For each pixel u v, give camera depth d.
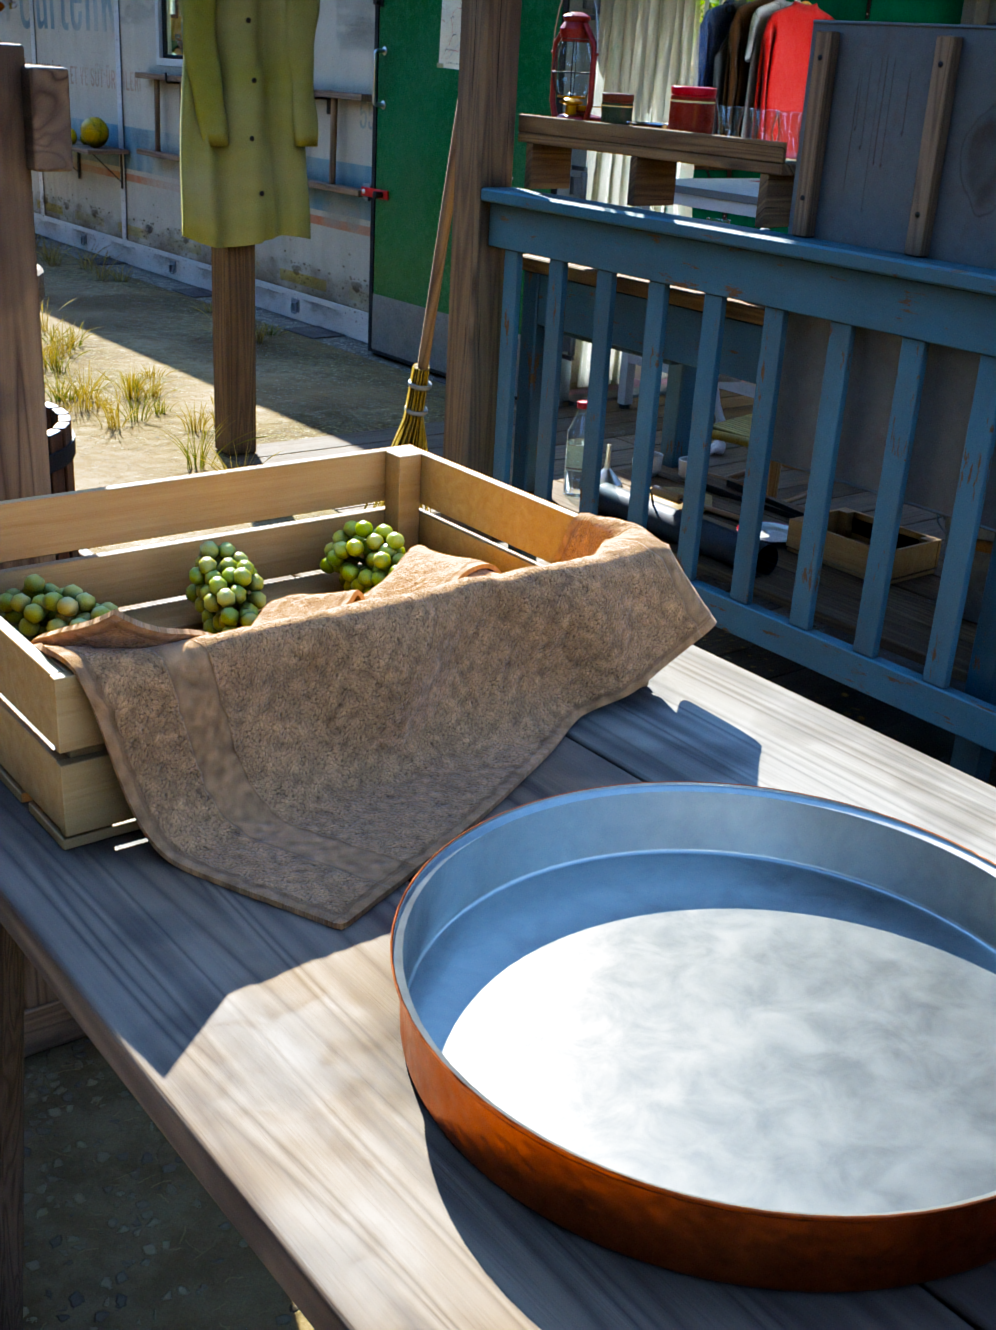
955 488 2.552
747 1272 0.607
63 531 1.208
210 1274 1.543
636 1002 0.794
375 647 0.982
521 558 1.287
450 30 5.304
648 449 3.079
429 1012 0.776
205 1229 1.602
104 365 5.692
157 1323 1.480
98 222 8.445
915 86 2.453
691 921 0.871
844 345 2.615
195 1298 1.512
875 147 2.542
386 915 0.864
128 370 5.630
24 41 8.797
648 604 1.129
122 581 1.257
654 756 1.078
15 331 1.531
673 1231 0.608
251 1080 0.720
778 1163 0.682
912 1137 0.703
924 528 4.230
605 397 3.170
